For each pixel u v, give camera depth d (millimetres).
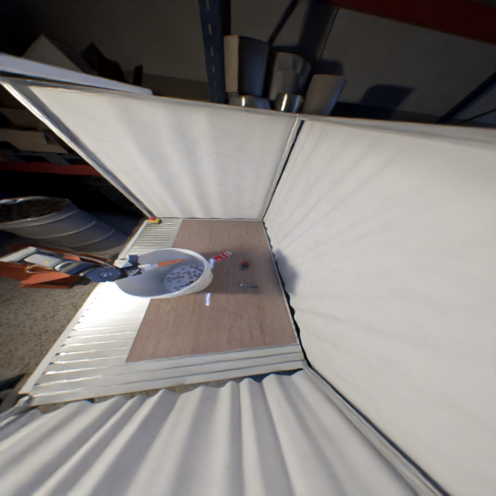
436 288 210
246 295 766
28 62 177
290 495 230
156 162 721
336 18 1110
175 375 520
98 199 2315
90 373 504
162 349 568
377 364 302
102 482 251
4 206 1214
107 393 474
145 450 311
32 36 1120
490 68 1414
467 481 188
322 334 488
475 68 1409
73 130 566
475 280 177
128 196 915
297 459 270
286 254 786
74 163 1379
